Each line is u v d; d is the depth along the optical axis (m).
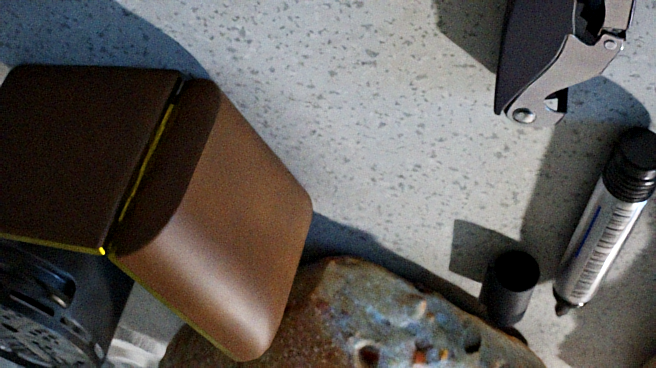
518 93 0.225
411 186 0.301
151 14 0.256
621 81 0.229
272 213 0.279
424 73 0.249
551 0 0.193
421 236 0.329
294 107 0.279
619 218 0.253
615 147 0.242
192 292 0.252
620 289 0.327
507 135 0.264
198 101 0.267
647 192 0.241
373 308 0.326
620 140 0.238
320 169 0.307
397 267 0.355
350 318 0.321
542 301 0.351
